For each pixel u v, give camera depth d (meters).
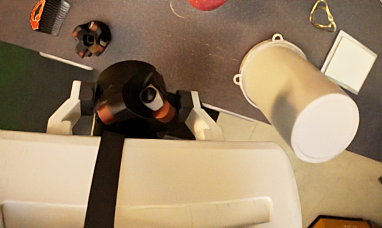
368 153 0.560
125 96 0.147
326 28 0.407
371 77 0.457
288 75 0.306
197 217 0.120
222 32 0.407
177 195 0.121
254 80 0.382
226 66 0.436
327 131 0.260
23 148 0.104
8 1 0.345
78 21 0.381
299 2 0.385
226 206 0.129
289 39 0.416
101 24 0.372
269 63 0.359
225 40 0.414
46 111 1.455
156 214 0.114
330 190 1.949
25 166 0.099
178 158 0.133
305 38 0.416
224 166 0.140
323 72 0.442
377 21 0.399
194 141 0.145
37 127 1.506
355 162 1.817
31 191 0.094
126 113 0.144
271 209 0.135
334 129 0.260
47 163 0.105
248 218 0.128
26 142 0.106
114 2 0.372
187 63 0.430
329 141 0.267
